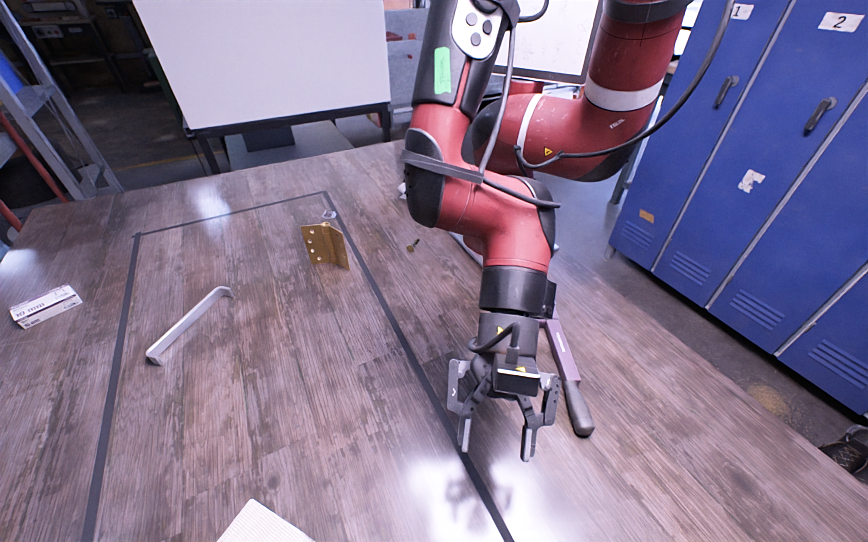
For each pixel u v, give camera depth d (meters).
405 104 2.406
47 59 4.153
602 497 0.522
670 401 0.636
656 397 0.641
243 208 1.109
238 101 1.643
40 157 1.639
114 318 0.772
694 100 1.462
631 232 1.915
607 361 0.698
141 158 3.143
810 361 1.384
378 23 1.718
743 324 1.558
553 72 0.672
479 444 0.578
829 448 1.214
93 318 0.771
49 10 4.092
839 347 1.294
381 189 1.205
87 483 0.532
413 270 0.896
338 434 0.588
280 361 0.693
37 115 3.954
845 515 0.507
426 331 0.751
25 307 0.756
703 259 1.624
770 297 1.437
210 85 1.562
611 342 0.732
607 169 0.630
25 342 0.723
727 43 1.311
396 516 0.503
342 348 0.717
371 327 0.758
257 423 0.601
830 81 1.115
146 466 0.550
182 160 3.118
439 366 0.687
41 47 4.389
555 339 0.704
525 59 0.682
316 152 2.700
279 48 1.598
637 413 0.619
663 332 0.753
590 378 0.670
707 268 1.621
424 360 0.697
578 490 0.529
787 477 0.544
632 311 0.797
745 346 1.663
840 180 1.162
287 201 1.142
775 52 1.205
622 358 0.703
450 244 0.978
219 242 0.978
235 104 1.644
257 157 2.627
